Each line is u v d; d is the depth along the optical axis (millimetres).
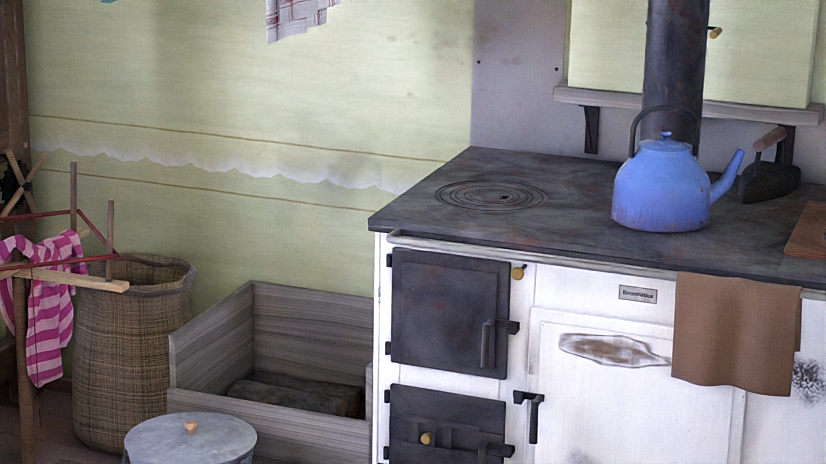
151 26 3839
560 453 2988
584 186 3238
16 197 3912
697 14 3134
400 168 3713
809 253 2826
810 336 2776
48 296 3460
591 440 2958
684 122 3194
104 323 3744
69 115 3989
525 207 3091
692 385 2859
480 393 3031
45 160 4012
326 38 3688
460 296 2971
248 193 3872
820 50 3307
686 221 2942
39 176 4071
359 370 3823
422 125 3664
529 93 3552
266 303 3862
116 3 3855
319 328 3829
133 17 3849
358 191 3767
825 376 2786
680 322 2778
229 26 3766
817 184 3286
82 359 3795
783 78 3269
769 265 2780
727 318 2740
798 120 3274
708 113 3335
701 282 2742
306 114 3759
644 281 2854
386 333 3066
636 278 2858
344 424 3403
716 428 2866
